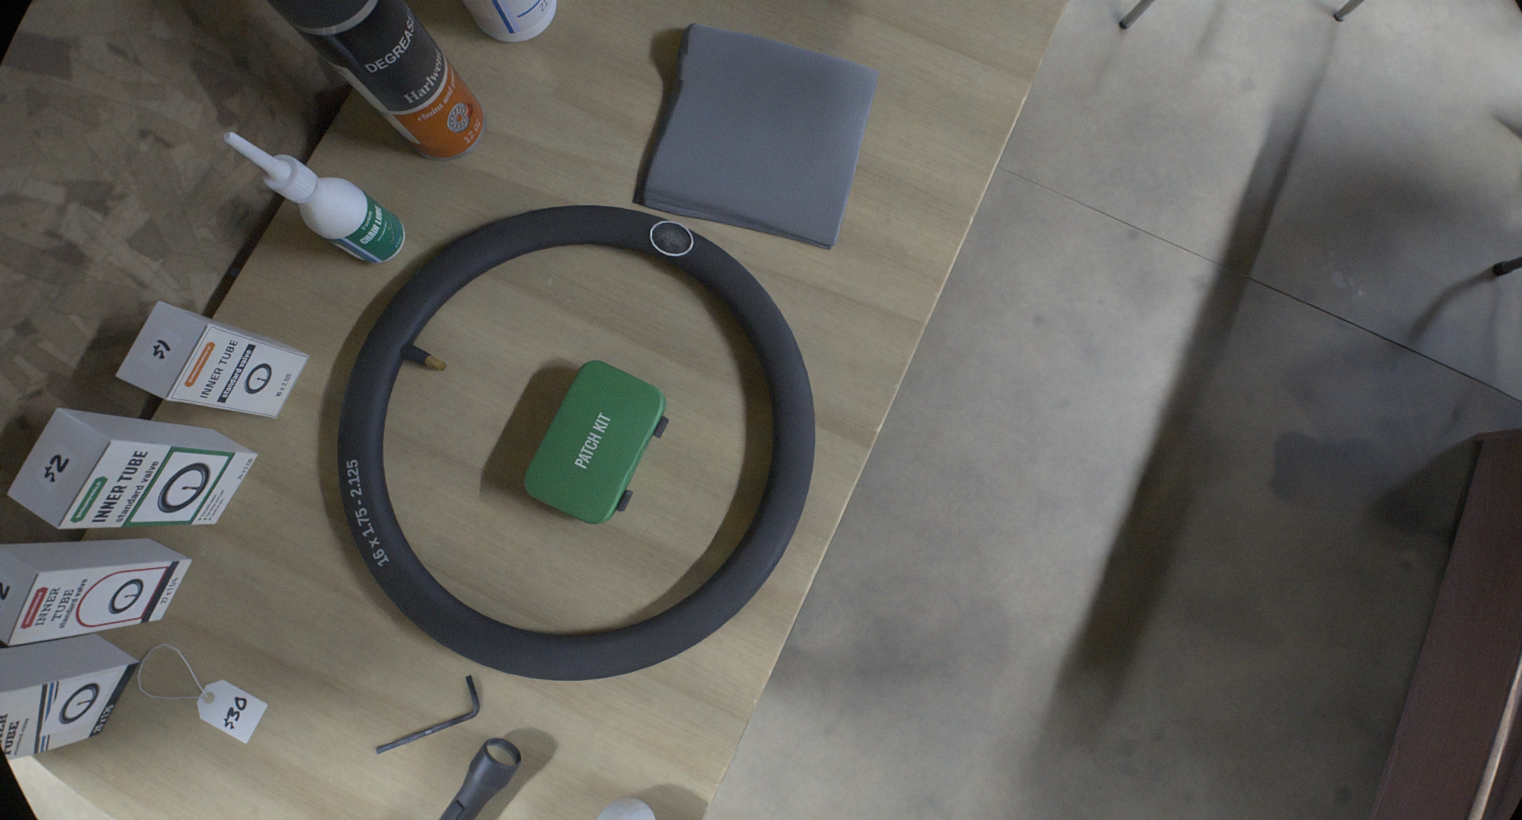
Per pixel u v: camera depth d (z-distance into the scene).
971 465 1.343
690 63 0.515
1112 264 1.409
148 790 0.445
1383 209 1.433
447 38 0.531
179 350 0.400
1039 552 1.317
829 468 0.481
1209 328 1.389
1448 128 1.464
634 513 0.476
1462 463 1.350
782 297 0.500
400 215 0.508
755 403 0.488
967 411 1.359
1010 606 1.301
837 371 0.492
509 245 0.487
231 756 0.449
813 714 1.268
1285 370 1.377
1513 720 1.241
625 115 0.522
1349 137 1.458
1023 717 1.270
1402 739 1.232
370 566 0.453
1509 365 1.382
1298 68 1.483
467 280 0.490
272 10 0.461
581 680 0.449
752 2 0.538
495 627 0.449
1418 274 1.411
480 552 0.471
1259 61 1.485
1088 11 1.500
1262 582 1.311
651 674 0.459
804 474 0.464
